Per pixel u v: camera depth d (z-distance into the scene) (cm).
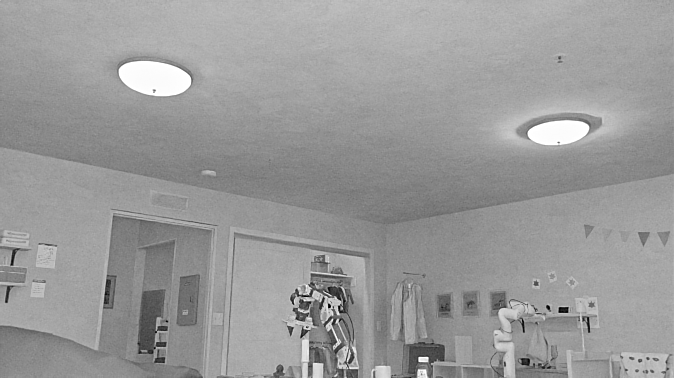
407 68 333.9
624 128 419.6
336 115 405.4
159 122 424.8
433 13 277.7
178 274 654.2
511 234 638.8
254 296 628.4
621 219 554.9
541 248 609.9
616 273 549.7
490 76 342.0
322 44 308.7
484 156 488.2
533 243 617.6
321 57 322.8
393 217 733.6
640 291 531.4
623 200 556.5
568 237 590.4
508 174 538.6
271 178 566.7
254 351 617.0
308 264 683.3
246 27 293.2
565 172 529.1
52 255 499.6
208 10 278.7
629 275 540.8
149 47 315.3
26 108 403.3
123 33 301.3
